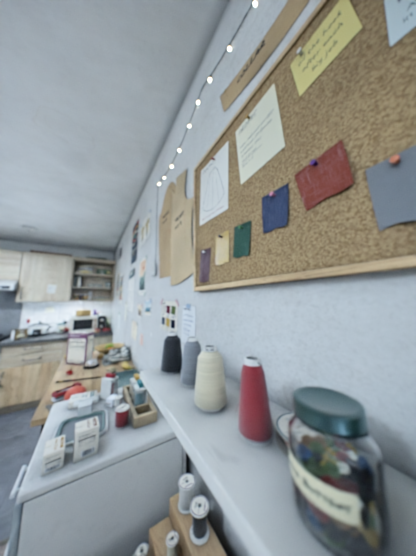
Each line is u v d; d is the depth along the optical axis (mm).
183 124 836
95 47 674
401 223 201
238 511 161
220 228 498
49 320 2808
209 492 479
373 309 226
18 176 1355
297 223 306
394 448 202
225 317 474
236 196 449
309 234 287
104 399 737
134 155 1172
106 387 743
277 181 347
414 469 189
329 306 268
